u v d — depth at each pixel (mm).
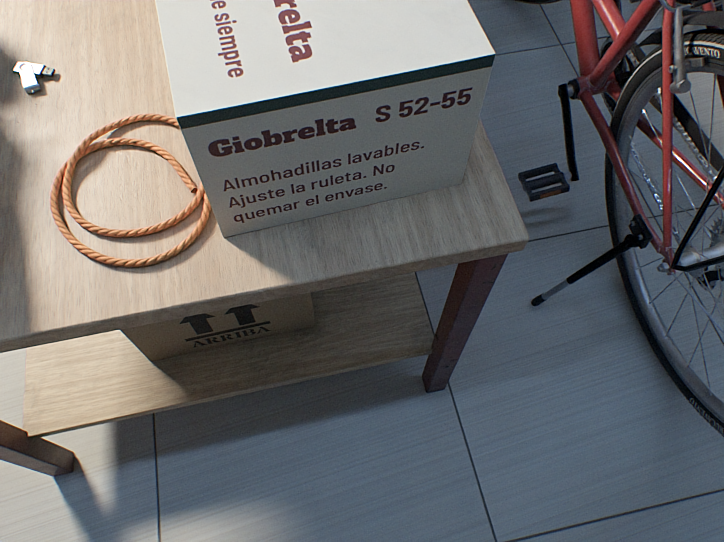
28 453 966
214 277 620
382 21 529
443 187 675
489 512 1092
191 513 1087
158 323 912
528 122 1534
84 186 674
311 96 494
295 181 589
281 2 540
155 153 697
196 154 517
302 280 620
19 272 621
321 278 622
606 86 1200
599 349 1243
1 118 720
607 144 1112
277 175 573
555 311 1283
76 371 1026
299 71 500
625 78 1204
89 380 1018
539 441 1153
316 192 616
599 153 1488
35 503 1094
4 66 760
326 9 536
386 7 538
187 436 1152
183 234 645
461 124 583
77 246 627
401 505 1095
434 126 574
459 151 622
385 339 1057
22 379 1204
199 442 1147
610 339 1253
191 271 623
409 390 1197
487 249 646
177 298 608
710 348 1245
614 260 1343
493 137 1510
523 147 1495
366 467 1127
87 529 1074
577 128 1526
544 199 1421
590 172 1460
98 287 614
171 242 640
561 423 1170
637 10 956
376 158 593
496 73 1616
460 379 1211
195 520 1081
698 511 1095
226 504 1094
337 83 494
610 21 1059
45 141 704
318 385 1201
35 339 598
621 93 1074
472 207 664
